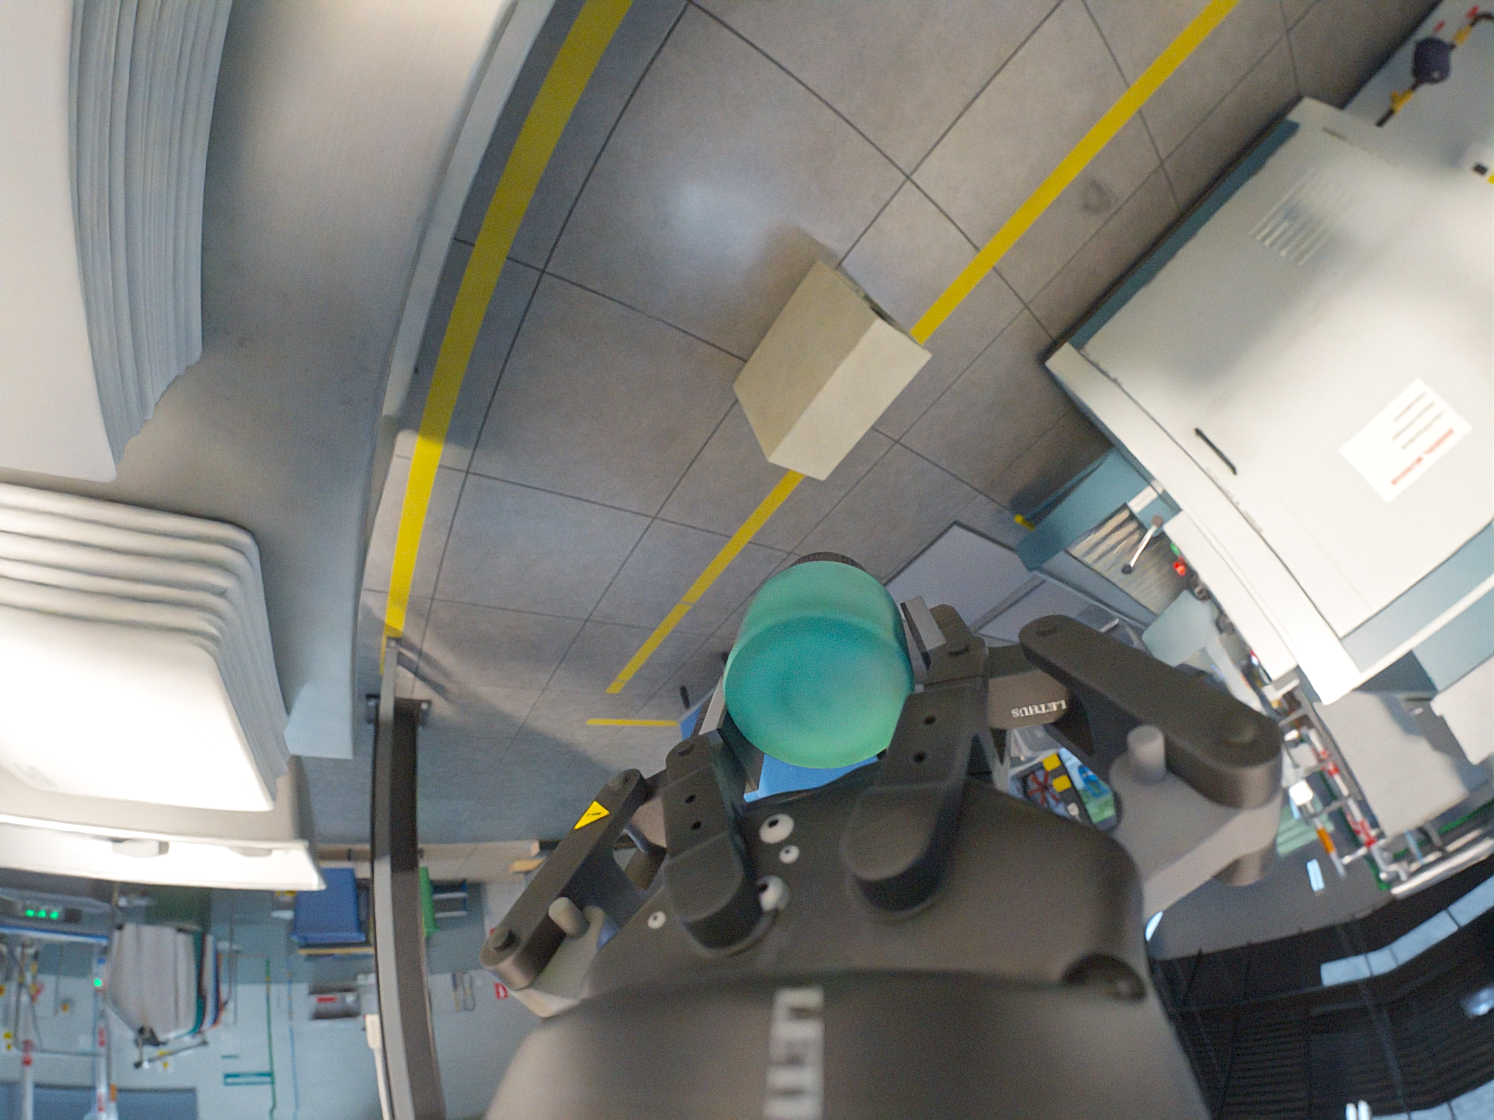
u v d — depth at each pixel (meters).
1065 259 1.207
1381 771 2.131
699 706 2.519
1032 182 1.005
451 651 1.941
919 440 1.699
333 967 4.579
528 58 0.624
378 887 1.311
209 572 0.247
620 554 1.771
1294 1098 3.597
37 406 0.102
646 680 2.574
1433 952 3.768
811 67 0.742
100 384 0.117
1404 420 0.635
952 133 0.888
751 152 0.866
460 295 0.941
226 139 0.126
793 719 0.135
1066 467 2.050
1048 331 1.418
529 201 0.835
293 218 0.165
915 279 1.194
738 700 0.135
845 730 0.134
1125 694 0.070
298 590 0.346
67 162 0.061
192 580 0.240
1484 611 0.626
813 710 0.133
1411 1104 2.262
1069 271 1.242
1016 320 1.362
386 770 1.544
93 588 0.194
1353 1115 1.132
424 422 1.152
